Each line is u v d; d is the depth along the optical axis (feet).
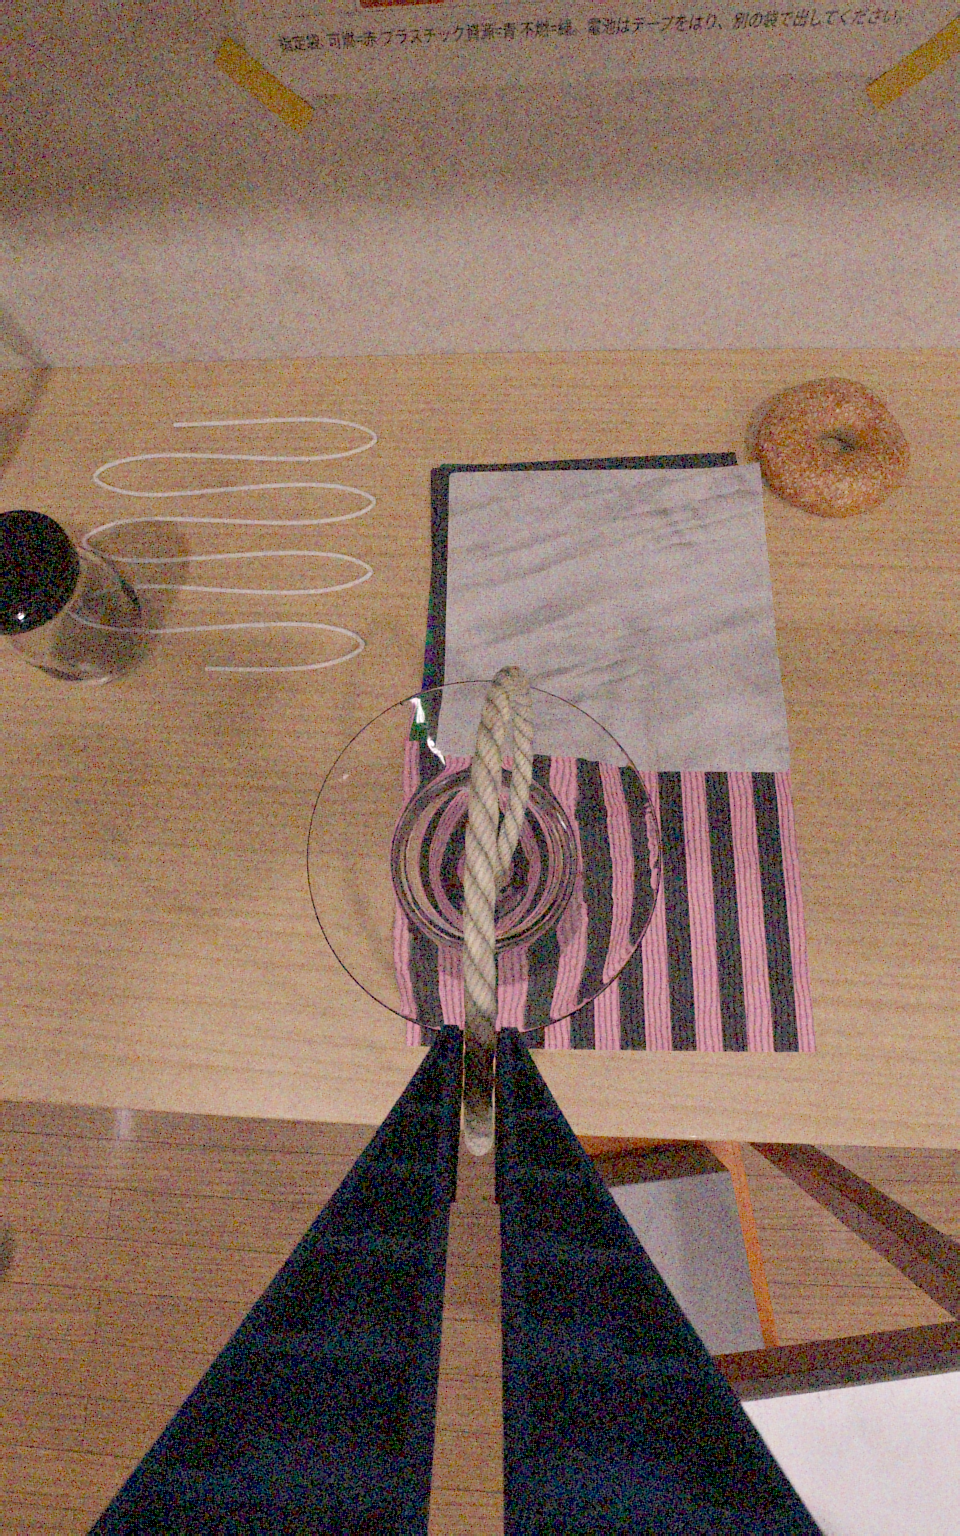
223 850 1.289
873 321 1.397
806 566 1.347
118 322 1.466
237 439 1.504
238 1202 3.762
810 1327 3.445
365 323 1.455
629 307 1.394
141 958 1.251
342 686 1.350
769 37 0.951
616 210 1.203
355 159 1.135
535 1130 0.444
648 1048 1.152
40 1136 3.908
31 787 1.343
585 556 1.371
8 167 1.158
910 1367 1.162
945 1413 1.127
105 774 1.339
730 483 1.385
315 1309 0.349
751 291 1.345
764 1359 1.252
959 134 1.058
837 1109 1.118
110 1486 3.473
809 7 0.916
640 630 1.327
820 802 1.238
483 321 1.441
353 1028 1.199
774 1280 3.506
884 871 1.202
